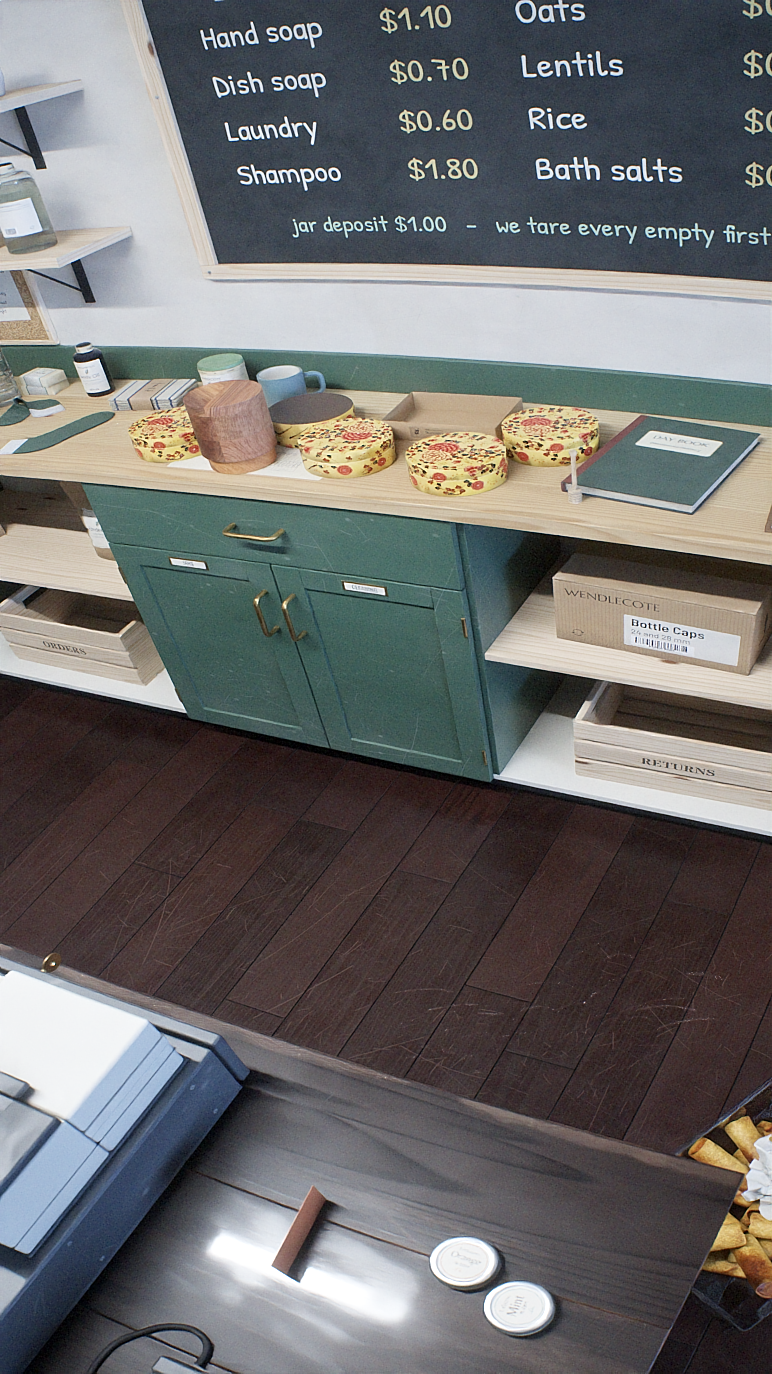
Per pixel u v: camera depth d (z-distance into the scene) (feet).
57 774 8.562
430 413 6.454
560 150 4.982
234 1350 2.479
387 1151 2.911
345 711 7.537
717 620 5.863
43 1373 2.460
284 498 5.975
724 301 5.390
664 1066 5.951
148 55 5.272
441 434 5.824
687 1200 2.669
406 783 8.011
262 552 6.477
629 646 6.345
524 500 5.523
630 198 5.065
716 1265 4.847
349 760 8.275
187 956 7.014
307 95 5.212
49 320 7.397
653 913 6.816
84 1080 2.501
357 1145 2.938
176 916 7.291
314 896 7.287
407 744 7.562
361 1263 2.648
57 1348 2.516
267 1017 6.570
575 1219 2.674
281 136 5.491
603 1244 2.605
